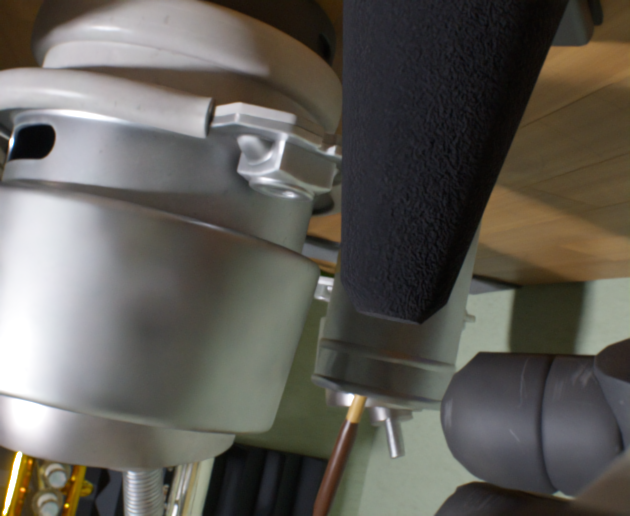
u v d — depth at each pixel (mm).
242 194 195
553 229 451
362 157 114
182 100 178
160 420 181
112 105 177
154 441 191
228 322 188
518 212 427
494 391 104
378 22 113
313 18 215
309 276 212
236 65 194
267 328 199
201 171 190
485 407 104
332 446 1057
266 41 196
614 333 587
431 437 877
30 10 275
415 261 111
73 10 195
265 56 196
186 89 192
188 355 183
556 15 117
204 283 184
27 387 177
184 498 408
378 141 112
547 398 100
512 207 418
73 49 200
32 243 180
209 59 192
